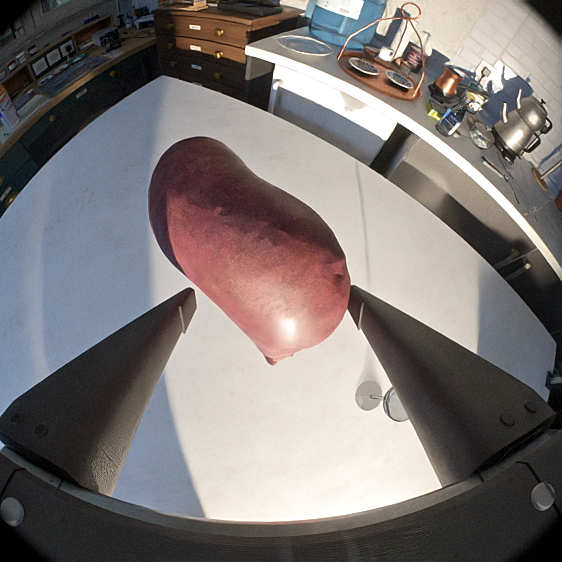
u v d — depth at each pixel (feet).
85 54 2.528
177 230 0.335
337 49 2.257
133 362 0.222
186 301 0.386
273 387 1.421
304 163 2.004
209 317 1.495
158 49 2.845
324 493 1.226
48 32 1.849
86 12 2.205
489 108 2.378
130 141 1.839
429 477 1.318
